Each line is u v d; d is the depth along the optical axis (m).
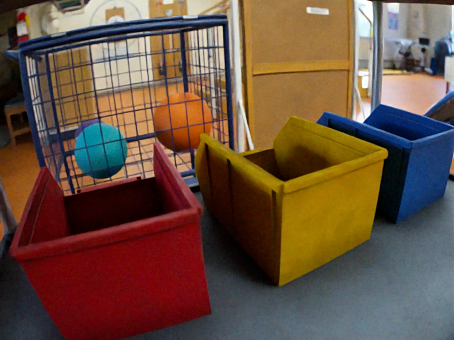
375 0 0.533
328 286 0.306
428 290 0.275
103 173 0.866
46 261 0.192
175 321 0.265
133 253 0.222
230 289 0.313
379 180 0.339
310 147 0.446
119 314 0.236
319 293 0.298
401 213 0.395
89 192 0.411
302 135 0.456
